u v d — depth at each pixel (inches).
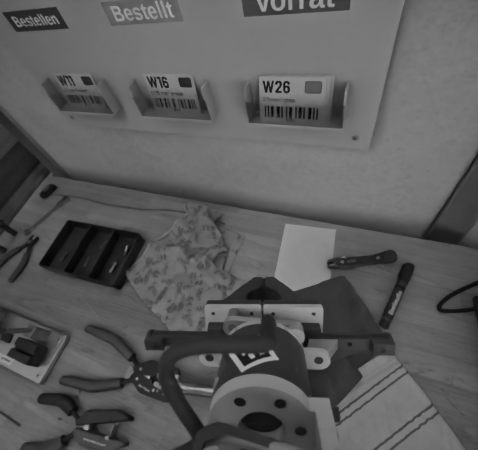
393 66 15.52
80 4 17.79
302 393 5.98
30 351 24.50
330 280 24.21
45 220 35.07
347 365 20.39
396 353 20.74
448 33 13.59
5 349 26.57
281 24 15.02
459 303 21.60
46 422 23.03
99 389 22.92
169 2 15.93
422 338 20.91
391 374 20.07
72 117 27.67
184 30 16.99
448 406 18.67
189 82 19.80
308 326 8.45
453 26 13.32
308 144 21.02
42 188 38.36
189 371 22.88
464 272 22.65
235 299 9.89
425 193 22.06
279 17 14.78
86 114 24.83
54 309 28.30
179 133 24.63
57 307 28.35
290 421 5.90
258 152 24.32
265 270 26.03
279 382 5.88
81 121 27.83
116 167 34.25
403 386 19.58
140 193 34.23
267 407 5.86
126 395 22.88
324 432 5.35
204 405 21.44
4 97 29.87
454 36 13.61
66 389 24.06
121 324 26.09
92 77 22.47
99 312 27.16
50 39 20.81
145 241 30.40
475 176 18.96
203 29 16.57
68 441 22.00
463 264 22.97
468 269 22.70
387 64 14.94
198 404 21.56
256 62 17.17
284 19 14.78
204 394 20.51
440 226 23.91
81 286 29.07
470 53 13.95
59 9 18.55
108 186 35.99
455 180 20.20
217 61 17.94
